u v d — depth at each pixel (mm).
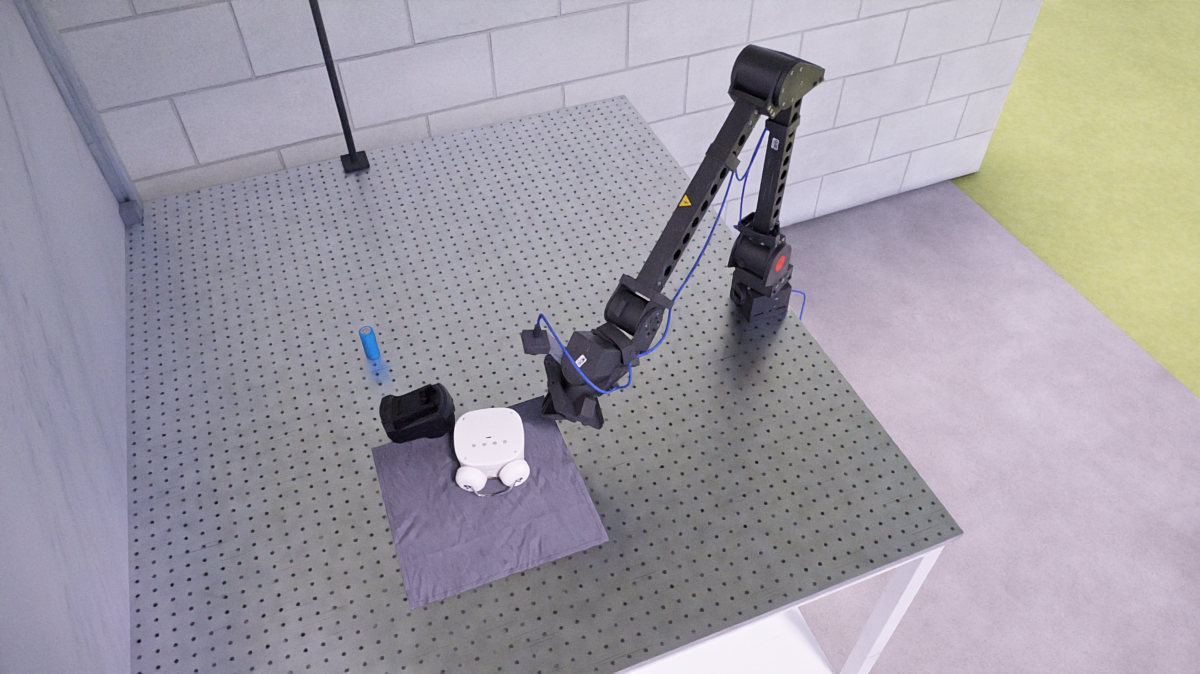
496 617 1224
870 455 1412
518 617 1224
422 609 1233
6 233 1183
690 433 1446
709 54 2514
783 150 1348
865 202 3289
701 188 1214
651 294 1211
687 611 1228
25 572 957
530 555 1290
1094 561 2241
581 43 2322
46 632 964
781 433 1445
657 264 1227
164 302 1676
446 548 1299
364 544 1306
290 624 1218
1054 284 2975
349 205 1882
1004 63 3046
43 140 1456
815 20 2579
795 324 1620
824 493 1362
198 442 1441
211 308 1663
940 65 2925
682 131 2681
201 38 1925
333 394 1511
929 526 1319
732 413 1475
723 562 1281
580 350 1194
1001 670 2046
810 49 2651
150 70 1929
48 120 1515
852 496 1358
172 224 1843
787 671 1821
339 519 1336
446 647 1194
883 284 2981
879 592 2190
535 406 1488
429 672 1169
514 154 2009
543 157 2000
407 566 1279
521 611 1230
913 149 3181
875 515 1334
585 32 2303
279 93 2087
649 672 1823
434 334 1610
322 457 1420
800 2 2511
